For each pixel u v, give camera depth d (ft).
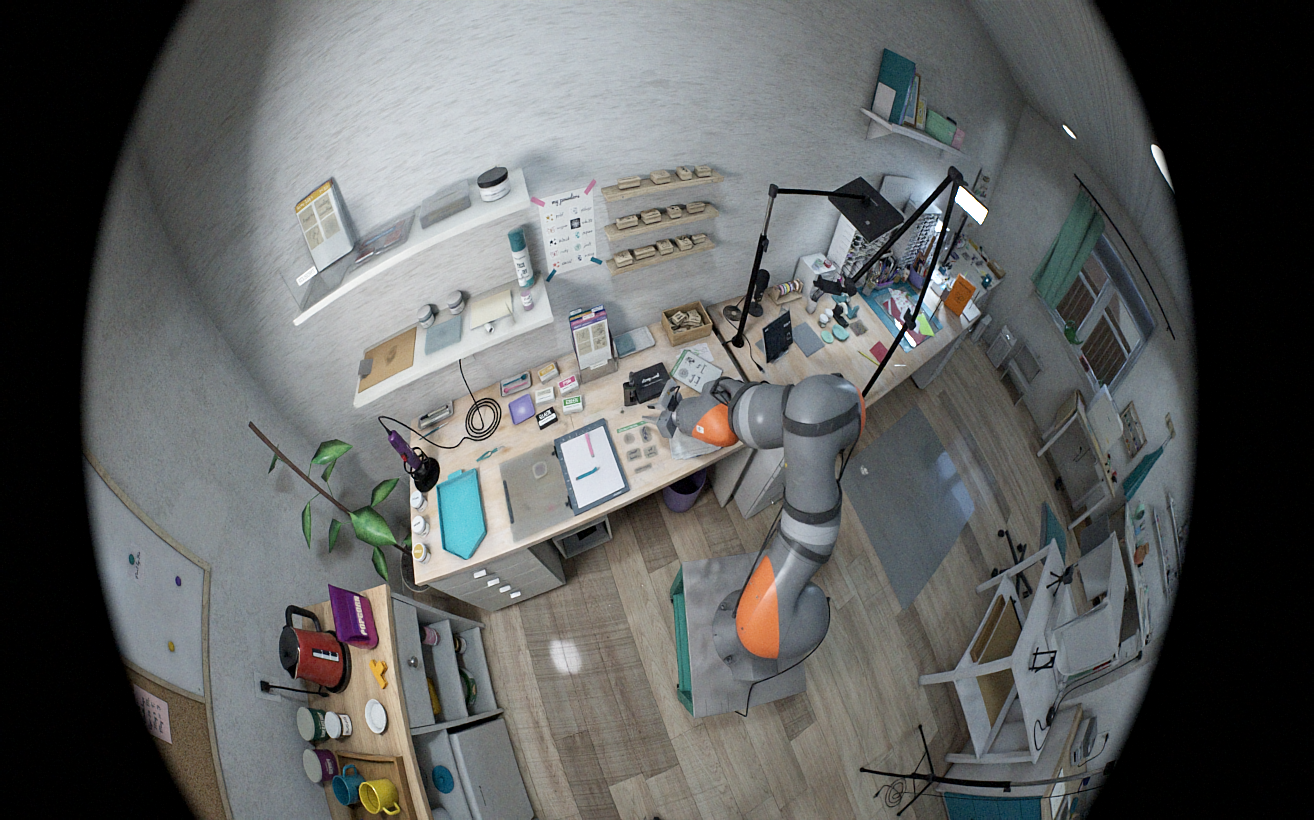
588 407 4.076
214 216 1.031
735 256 4.573
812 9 2.248
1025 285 6.222
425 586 4.363
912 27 2.373
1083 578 1.648
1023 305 6.507
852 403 1.817
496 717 4.069
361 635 2.050
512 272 3.376
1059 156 3.060
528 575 4.075
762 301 5.138
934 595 4.688
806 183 4.064
